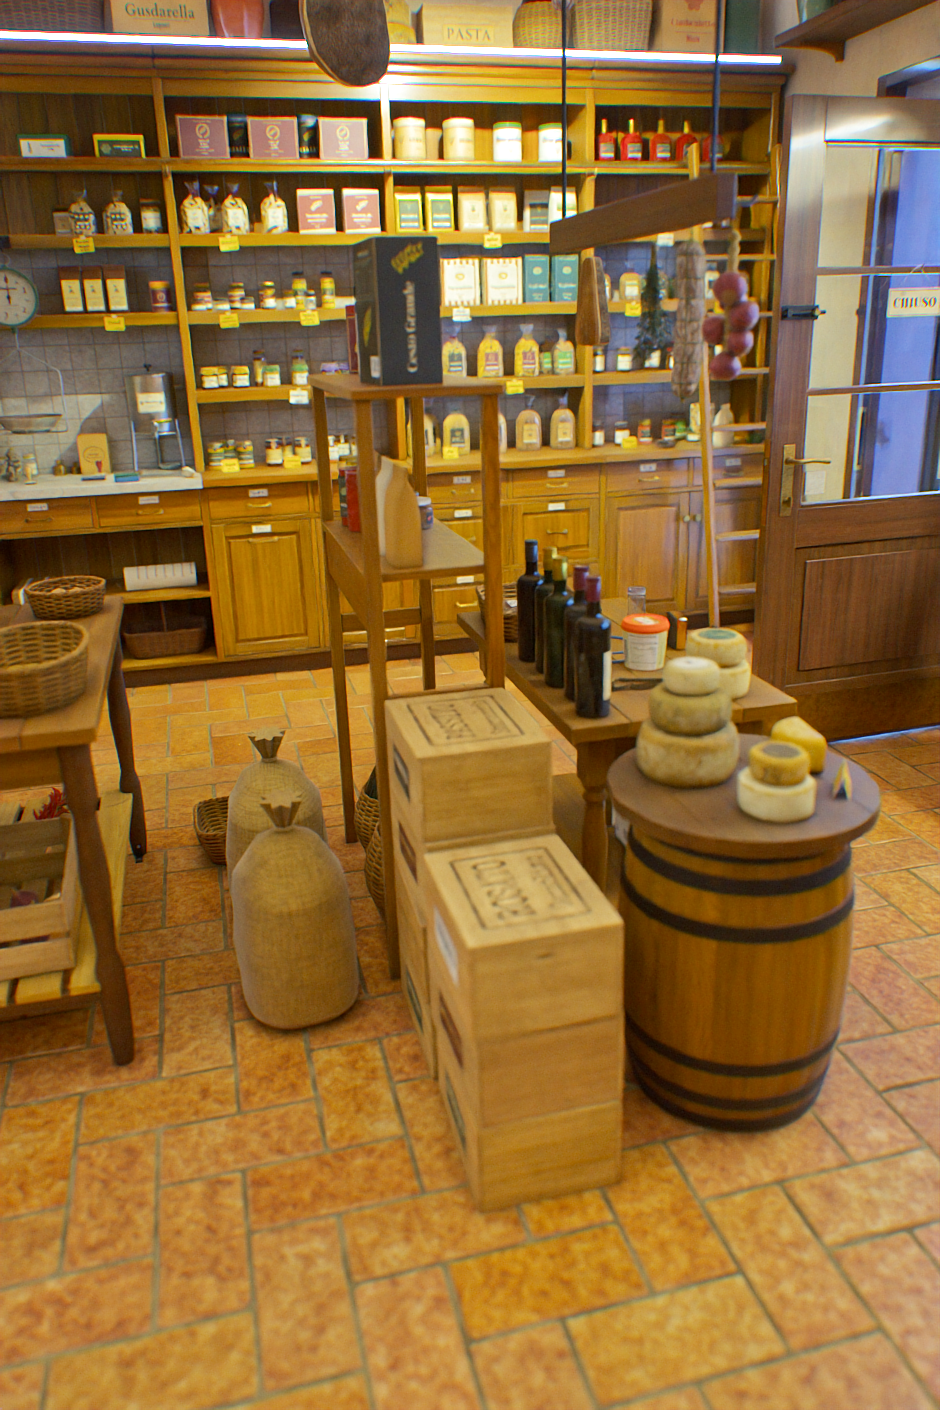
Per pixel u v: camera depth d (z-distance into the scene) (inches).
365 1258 70.35
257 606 185.52
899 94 164.75
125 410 186.74
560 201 186.79
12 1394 61.97
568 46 187.28
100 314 172.08
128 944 107.47
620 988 70.55
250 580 183.80
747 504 203.55
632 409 210.36
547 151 183.40
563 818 116.71
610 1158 74.88
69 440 185.93
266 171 171.78
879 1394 60.49
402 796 85.85
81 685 85.09
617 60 177.90
